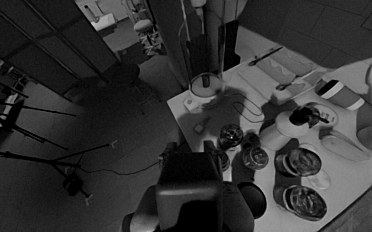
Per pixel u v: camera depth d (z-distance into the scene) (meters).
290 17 0.453
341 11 0.323
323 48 0.408
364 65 0.334
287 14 0.457
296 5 0.416
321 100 0.399
